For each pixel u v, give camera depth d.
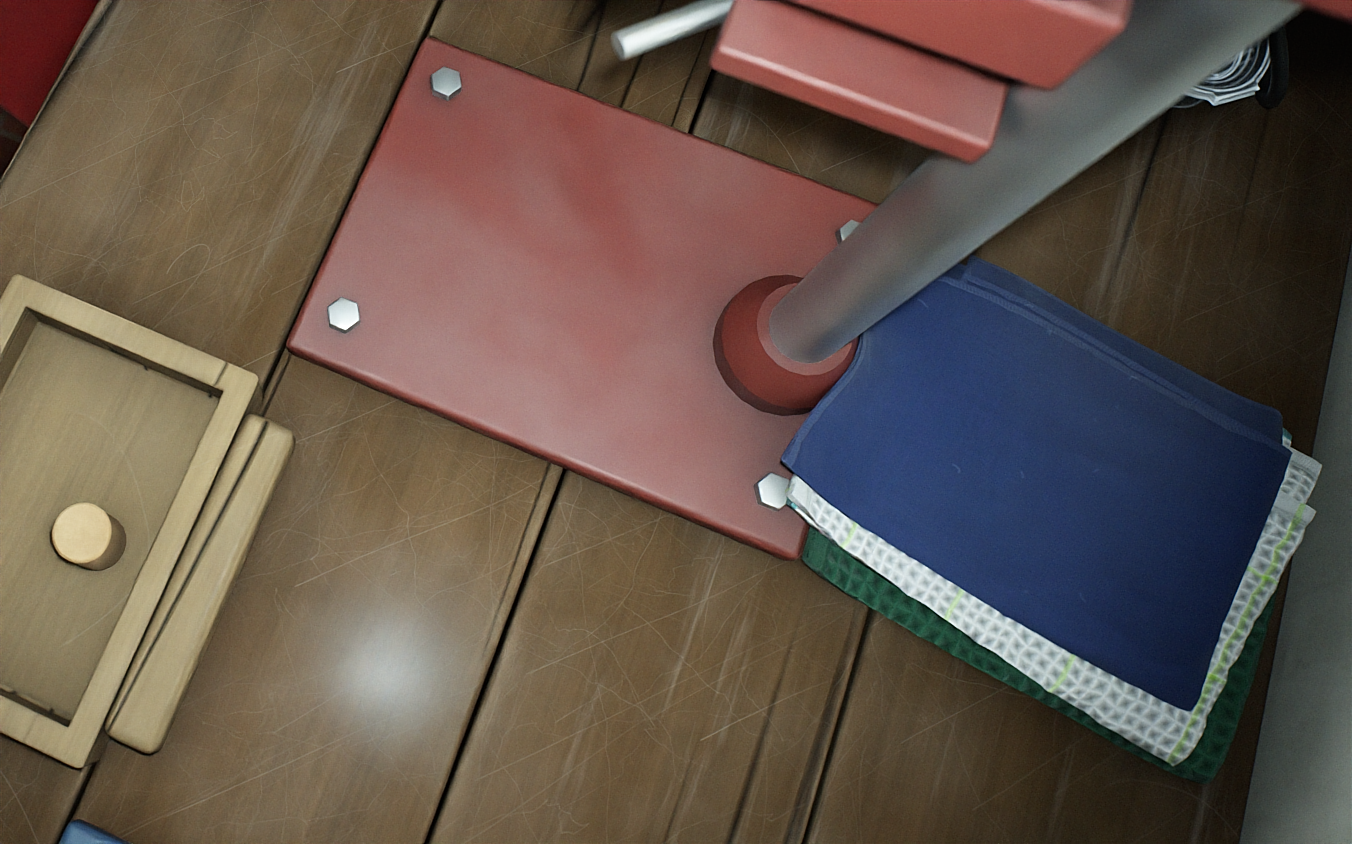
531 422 0.589
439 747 0.558
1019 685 0.556
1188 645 0.532
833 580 0.567
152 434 0.594
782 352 0.560
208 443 0.567
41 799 0.553
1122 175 0.639
